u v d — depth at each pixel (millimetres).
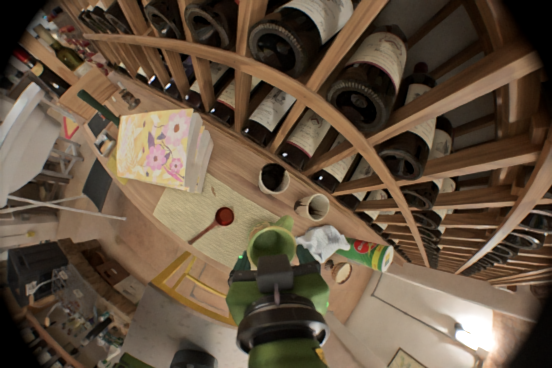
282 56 86
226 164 273
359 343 403
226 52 81
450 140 68
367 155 128
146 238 714
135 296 398
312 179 280
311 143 234
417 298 569
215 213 223
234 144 286
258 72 98
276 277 76
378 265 164
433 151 89
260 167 297
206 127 270
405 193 142
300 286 79
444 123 71
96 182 398
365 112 96
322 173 261
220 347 152
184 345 118
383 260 157
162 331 112
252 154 296
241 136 271
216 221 220
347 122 109
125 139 107
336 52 54
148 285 145
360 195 266
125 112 177
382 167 125
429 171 81
